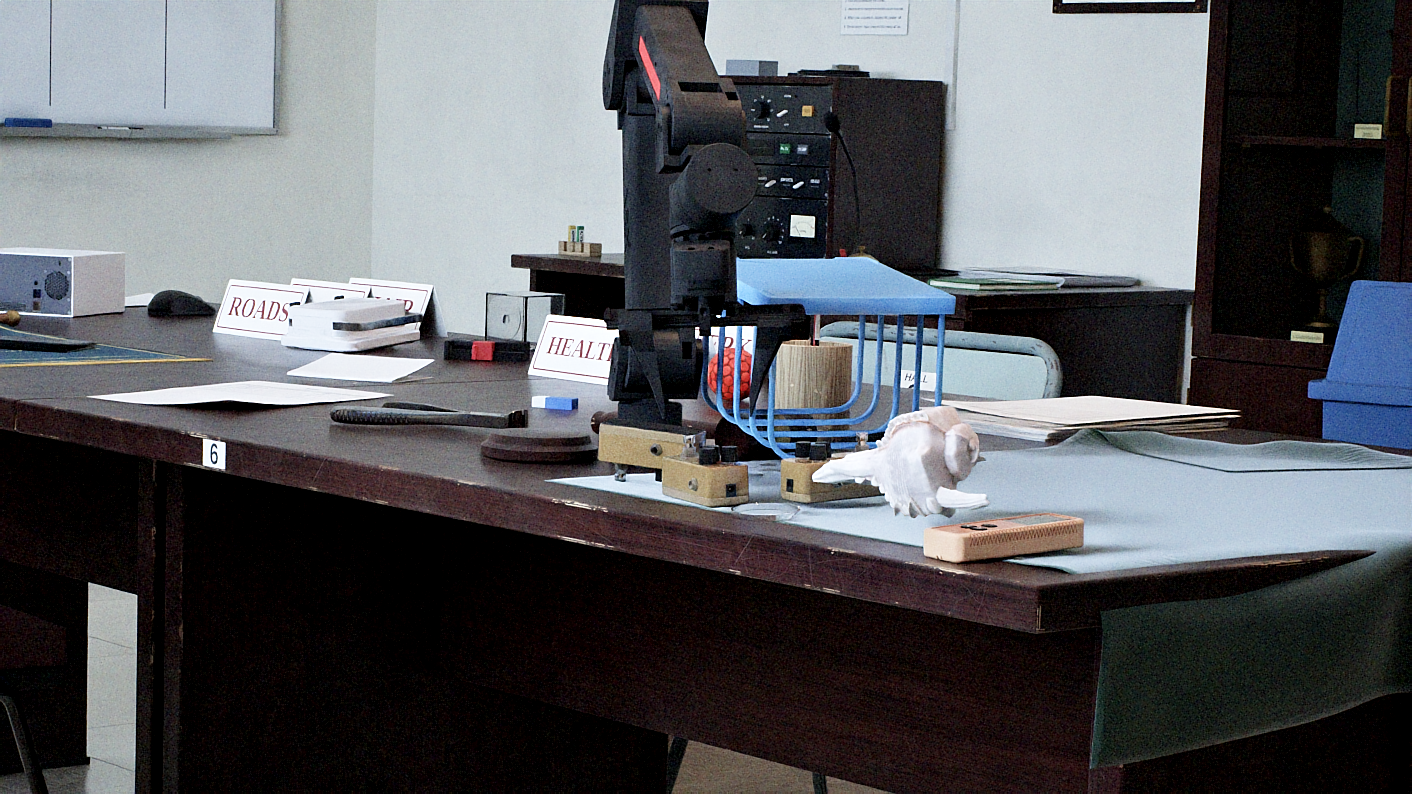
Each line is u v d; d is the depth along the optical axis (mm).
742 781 5242
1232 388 5917
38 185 8056
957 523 2657
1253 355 5874
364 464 2981
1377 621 2557
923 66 7039
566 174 8034
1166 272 6532
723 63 7551
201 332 4541
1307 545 2577
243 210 8442
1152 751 2427
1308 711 2531
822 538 2546
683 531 2629
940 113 6938
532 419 3433
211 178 8369
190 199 8337
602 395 3739
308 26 8500
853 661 3257
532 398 3569
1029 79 6796
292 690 3704
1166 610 2411
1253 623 2470
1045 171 6775
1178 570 2424
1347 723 2686
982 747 3121
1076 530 2479
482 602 3741
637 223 2990
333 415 3326
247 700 3666
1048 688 3049
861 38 7185
